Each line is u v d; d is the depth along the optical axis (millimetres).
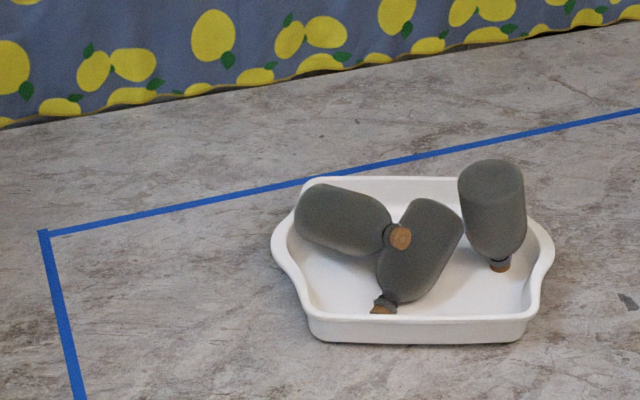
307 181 1175
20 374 1002
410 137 1349
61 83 1330
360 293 1093
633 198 1256
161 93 1411
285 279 1122
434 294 1095
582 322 1081
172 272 1126
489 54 1529
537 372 1023
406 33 1495
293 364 1022
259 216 1208
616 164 1312
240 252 1156
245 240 1173
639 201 1251
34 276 1115
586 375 1021
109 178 1260
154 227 1187
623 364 1034
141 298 1092
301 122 1370
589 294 1116
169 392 989
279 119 1374
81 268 1127
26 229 1178
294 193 1246
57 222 1190
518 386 1007
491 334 1026
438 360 1032
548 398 996
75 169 1273
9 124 1429
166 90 1408
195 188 1248
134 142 1323
